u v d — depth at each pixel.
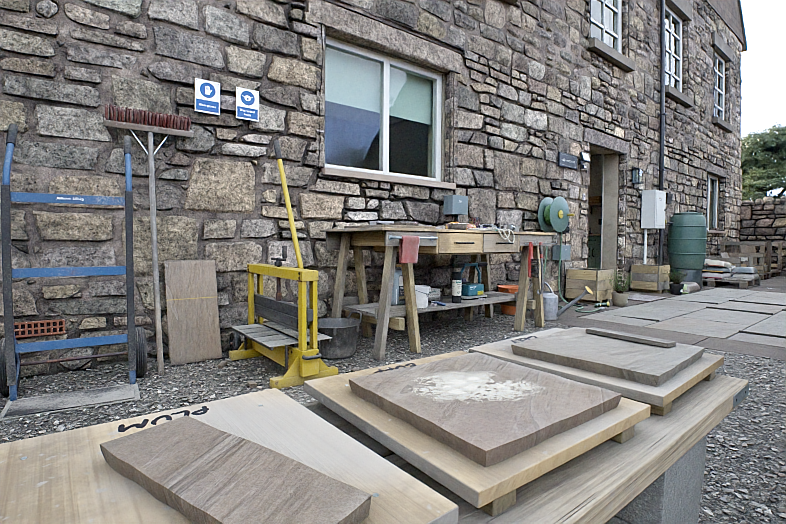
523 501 0.460
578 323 3.804
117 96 2.350
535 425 0.509
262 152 2.872
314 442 0.505
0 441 1.454
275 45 2.902
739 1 9.630
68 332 2.265
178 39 2.533
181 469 0.400
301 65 3.023
